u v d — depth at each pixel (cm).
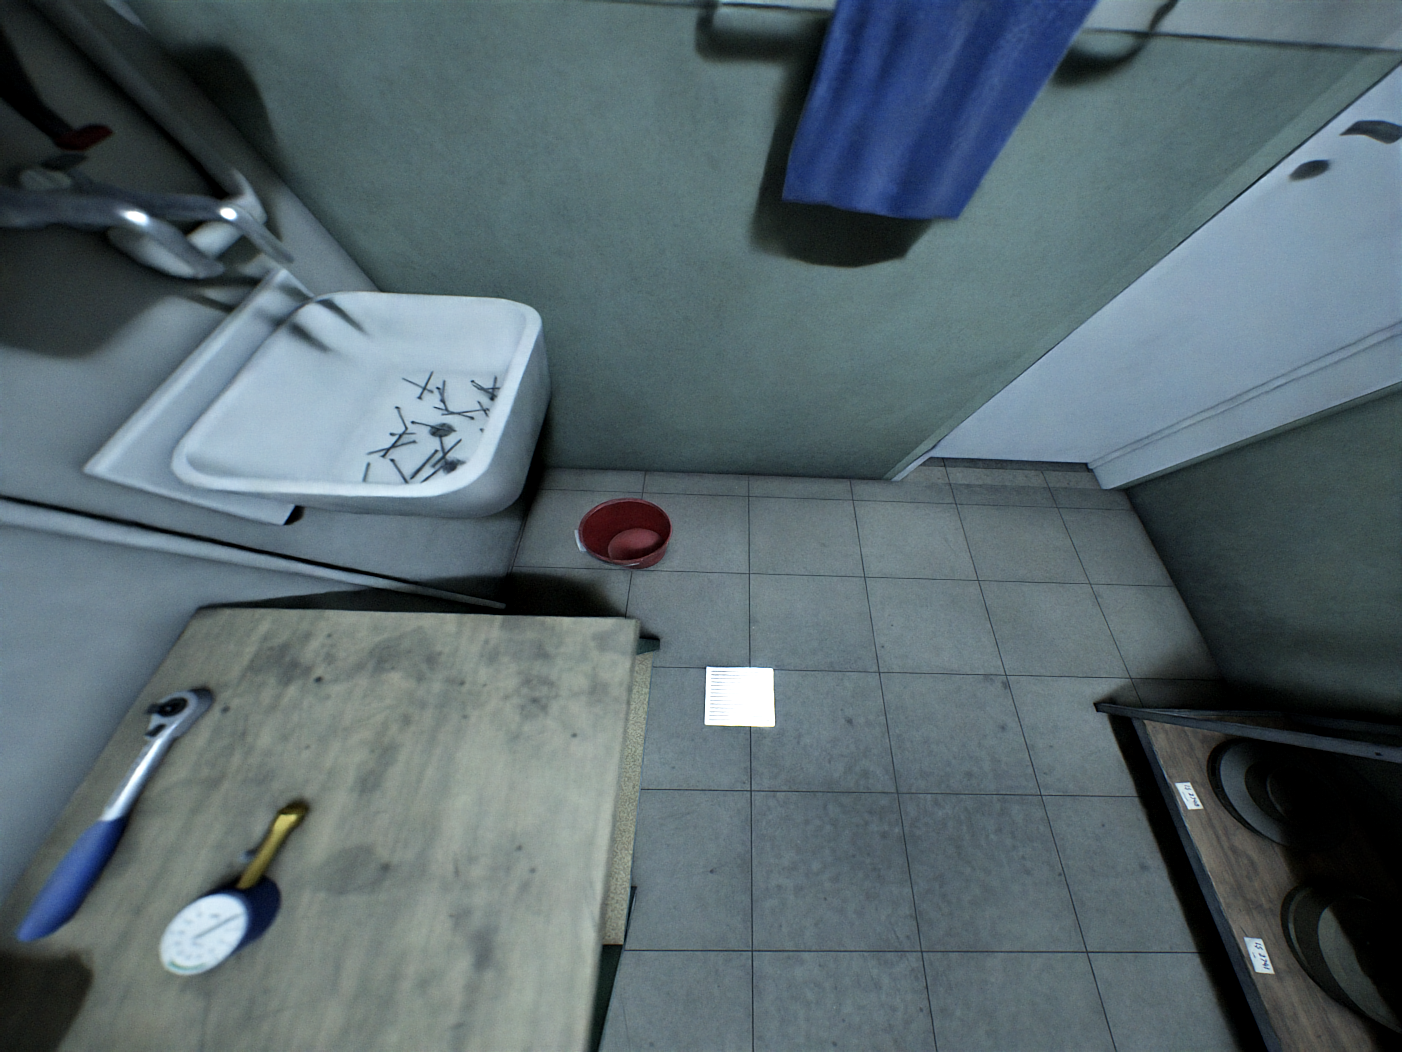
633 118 45.6
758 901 88.0
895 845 93.6
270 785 38.0
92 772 37.9
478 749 40.0
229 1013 31.1
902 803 97.5
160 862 35.1
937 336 76.3
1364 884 84.5
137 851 35.3
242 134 48.0
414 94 44.0
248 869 33.7
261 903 33.0
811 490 139.6
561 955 33.4
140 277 40.1
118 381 39.0
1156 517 134.2
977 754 103.2
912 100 38.8
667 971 82.3
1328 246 68.8
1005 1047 79.2
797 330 75.7
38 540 34.8
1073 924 88.3
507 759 39.7
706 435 114.9
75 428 36.5
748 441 117.7
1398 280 74.7
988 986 83.2
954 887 90.5
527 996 32.2
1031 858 93.5
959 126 40.3
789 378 89.4
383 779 38.5
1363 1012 72.5
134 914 33.5
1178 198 52.2
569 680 43.4
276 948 32.9
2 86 31.5
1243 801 88.6
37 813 35.6
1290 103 43.0
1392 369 84.9
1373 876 85.2
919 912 88.2
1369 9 36.6
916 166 44.2
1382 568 89.3
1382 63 39.9
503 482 49.1
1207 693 112.7
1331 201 62.0
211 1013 31.1
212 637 43.9
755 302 69.7
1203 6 36.7
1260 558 108.8
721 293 68.1
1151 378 102.9
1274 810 85.8
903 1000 81.7
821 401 97.5
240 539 50.2
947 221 55.7
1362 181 59.3
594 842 36.9
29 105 32.8
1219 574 117.2
